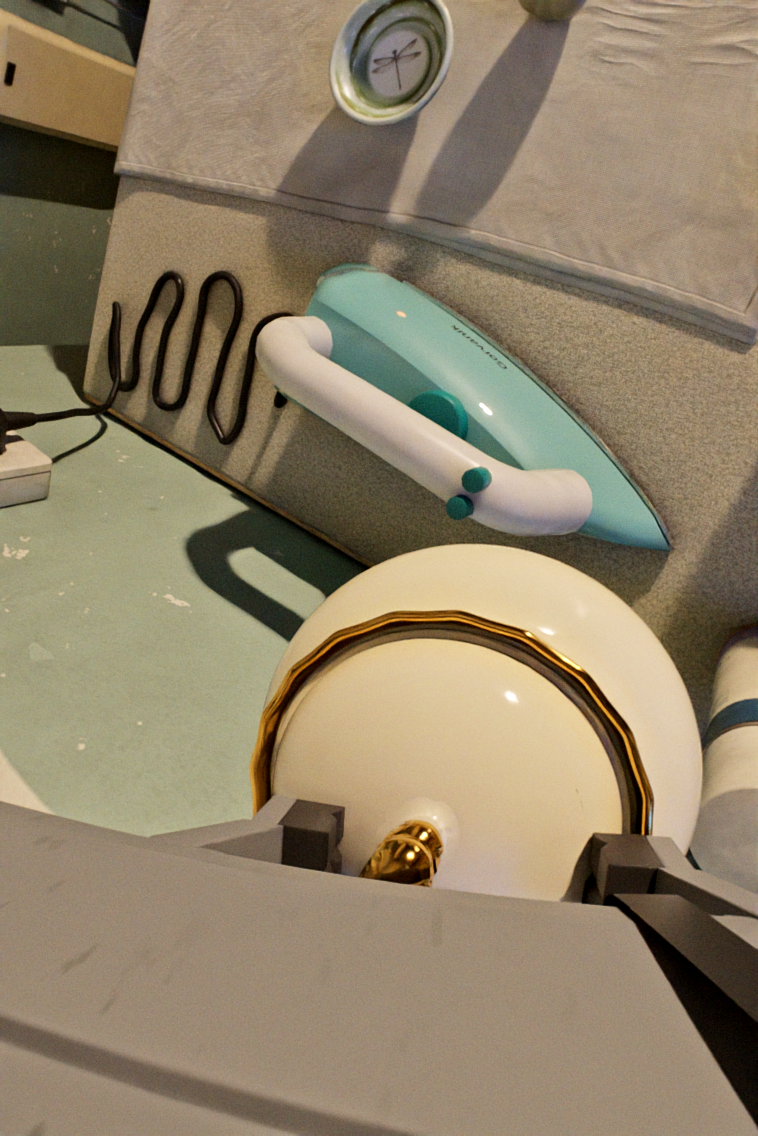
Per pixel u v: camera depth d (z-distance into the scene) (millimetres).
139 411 641
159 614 400
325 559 530
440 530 481
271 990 51
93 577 413
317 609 170
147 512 514
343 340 406
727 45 309
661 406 376
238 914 63
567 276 389
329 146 459
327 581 499
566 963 56
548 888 111
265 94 479
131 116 559
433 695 122
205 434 595
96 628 369
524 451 361
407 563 158
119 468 572
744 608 370
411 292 428
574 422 393
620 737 119
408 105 406
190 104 523
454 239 423
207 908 64
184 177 543
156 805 274
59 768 275
